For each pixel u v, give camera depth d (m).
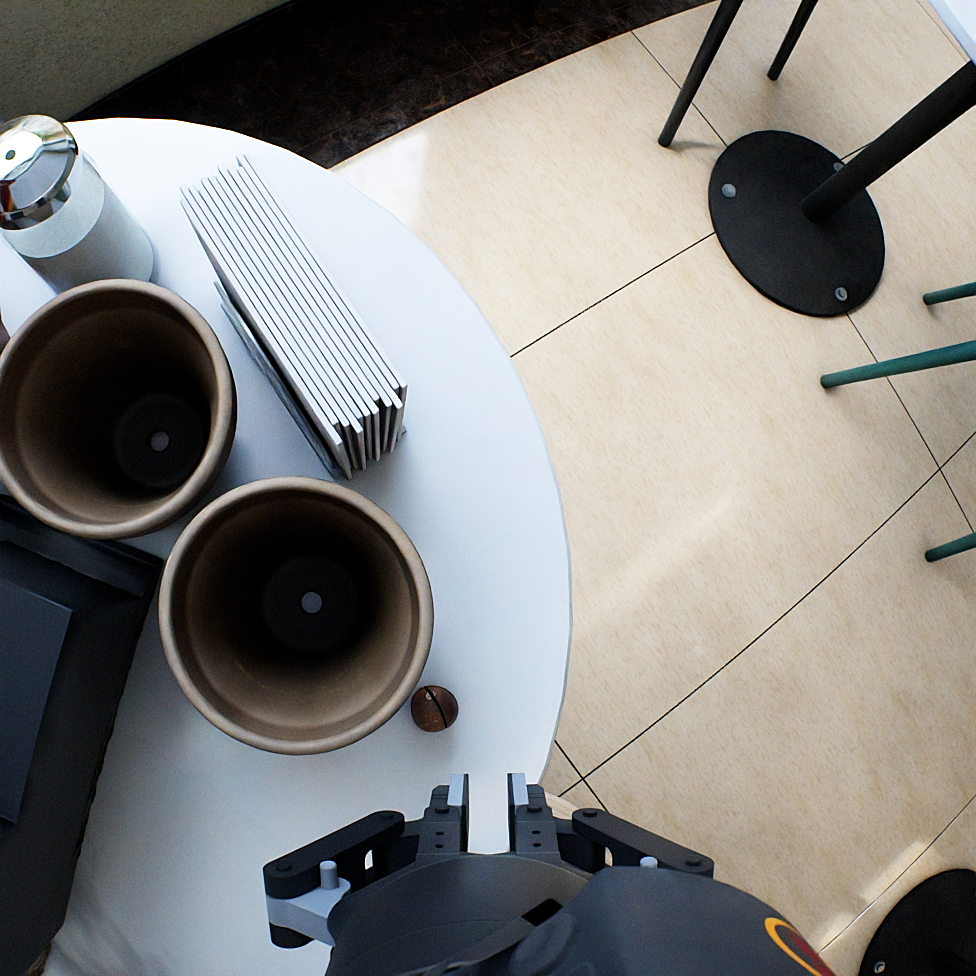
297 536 0.354
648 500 1.178
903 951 1.155
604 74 1.251
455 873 0.140
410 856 0.223
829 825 1.179
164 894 0.350
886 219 1.330
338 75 1.163
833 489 1.240
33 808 0.256
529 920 0.108
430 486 0.398
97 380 0.336
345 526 0.322
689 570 1.178
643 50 1.273
